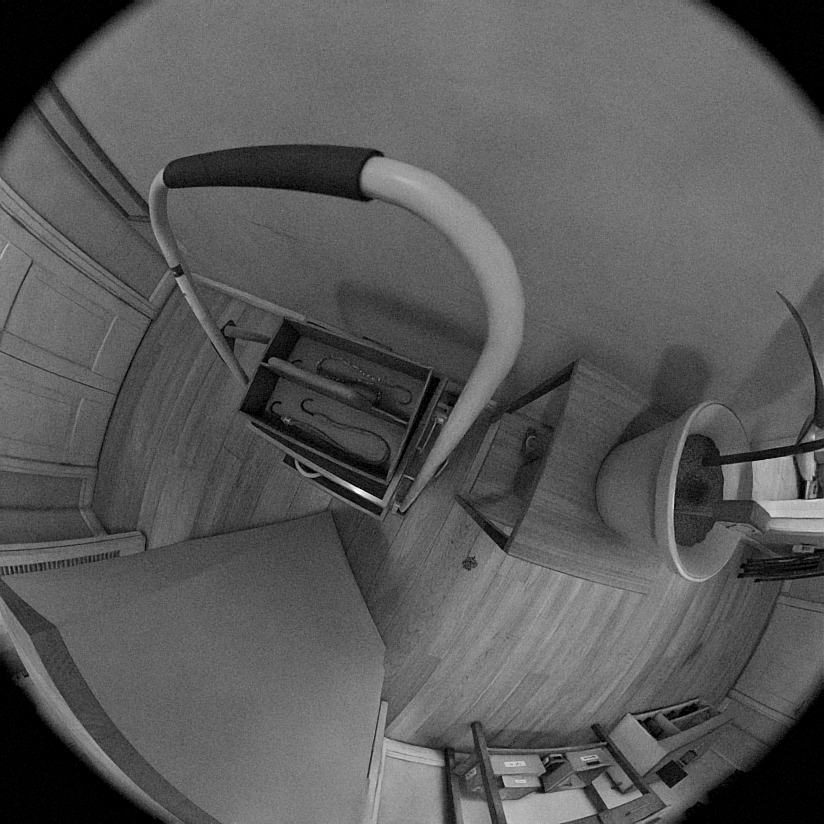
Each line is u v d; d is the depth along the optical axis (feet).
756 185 0.187
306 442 1.495
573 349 1.399
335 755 0.735
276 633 1.151
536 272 1.040
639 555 1.047
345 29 0.272
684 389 1.088
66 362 1.921
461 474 3.058
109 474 2.919
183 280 0.855
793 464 2.892
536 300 1.205
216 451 3.077
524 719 2.211
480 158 0.659
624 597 2.655
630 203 0.538
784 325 0.386
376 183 0.330
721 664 1.874
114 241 2.036
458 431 0.838
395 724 2.238
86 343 2.246
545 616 2.661
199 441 3.104
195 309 1.005
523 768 1.287
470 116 0.522
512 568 2.820
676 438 0.634
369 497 1.571
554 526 1.098
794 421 0.562
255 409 1.564
